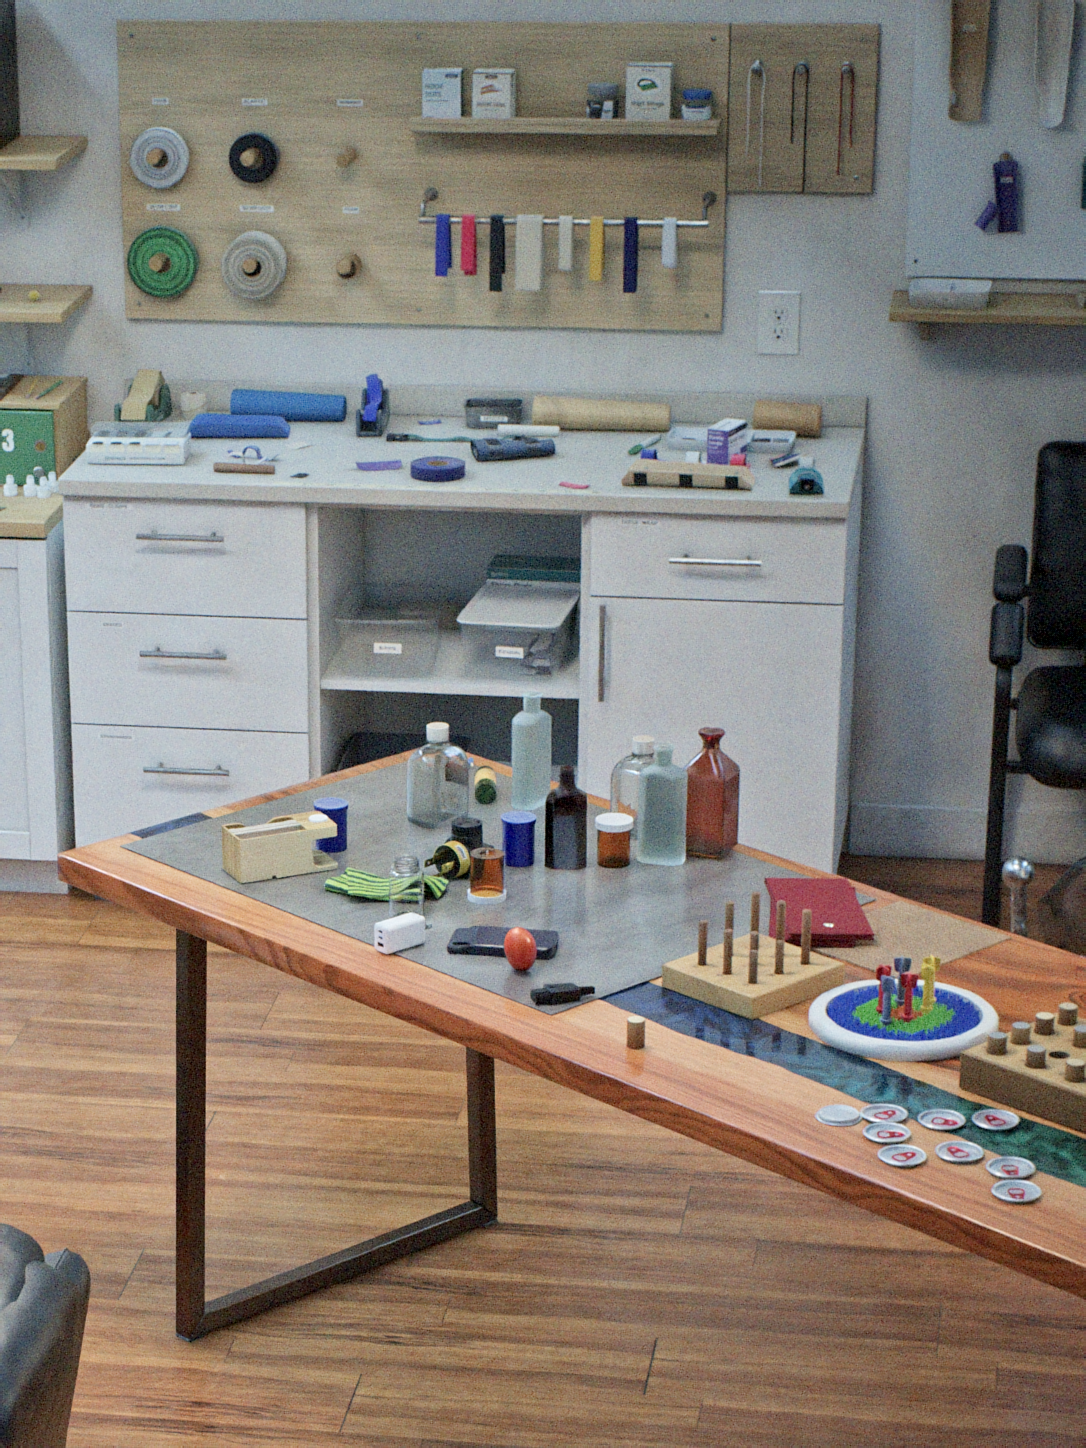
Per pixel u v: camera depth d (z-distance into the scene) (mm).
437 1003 5368
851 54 7445
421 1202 6578
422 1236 6392
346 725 7946
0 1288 4120
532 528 7941
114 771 7749
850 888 5675
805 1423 5826
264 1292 6196
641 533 7336
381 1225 6499
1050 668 7660
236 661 7604
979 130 7456
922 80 7441
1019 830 7993
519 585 7847
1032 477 7715
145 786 7748
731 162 7573
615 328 7749
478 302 7785
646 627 7406
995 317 7410
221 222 7828
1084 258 7510
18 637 7722
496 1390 5949
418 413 7899
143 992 7483
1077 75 7378
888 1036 5165
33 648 7718
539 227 7582
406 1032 7266
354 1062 7141
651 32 7506
